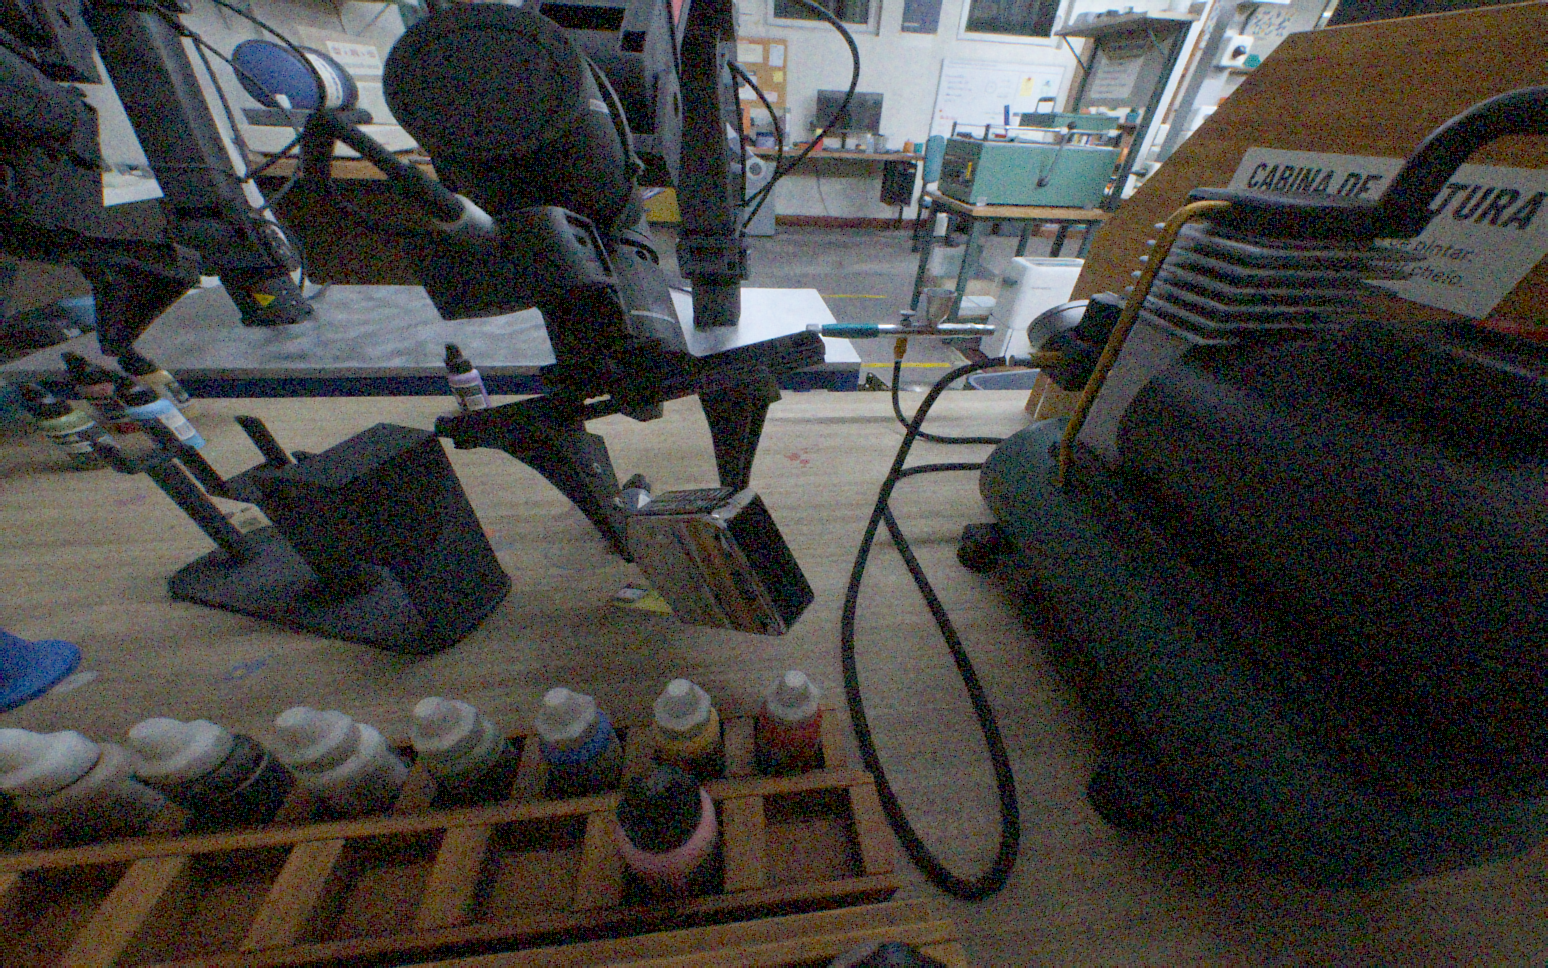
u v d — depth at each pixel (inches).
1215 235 8.23
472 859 6.30
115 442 16.85
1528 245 8.49
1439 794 5.69
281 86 40.75
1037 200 93.49
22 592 12.54
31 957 5.91
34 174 14.24
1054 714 11.15
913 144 183.25
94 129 15.25
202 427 18.80
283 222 61.81
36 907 6.15
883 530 15.83
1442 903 8.69
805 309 30.68
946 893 8.49
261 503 10.23
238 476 10.84
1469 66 9.08
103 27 19.52
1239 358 8.11
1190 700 8.15
